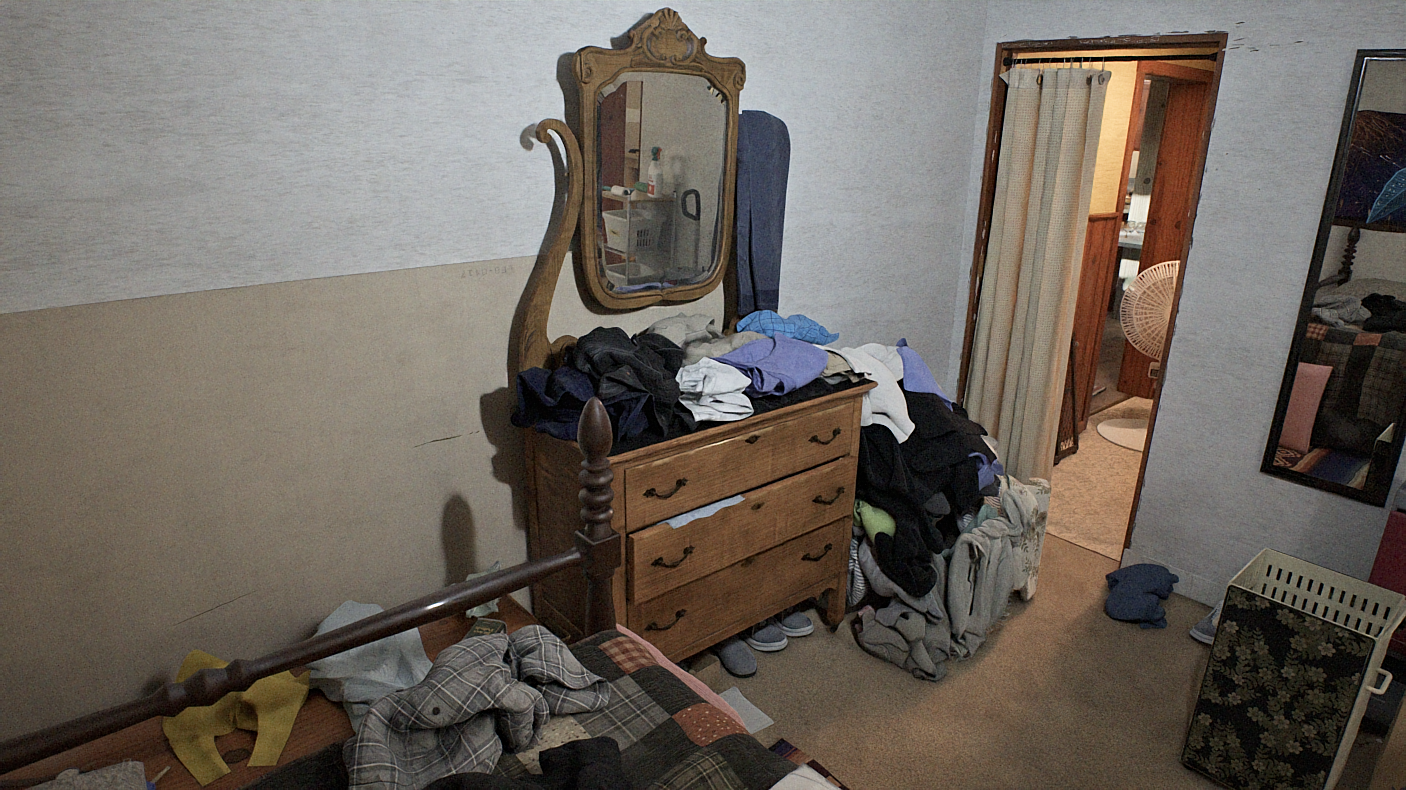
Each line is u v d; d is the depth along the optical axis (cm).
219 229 161.6
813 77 254.4
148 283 156.0
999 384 332.3
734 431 205.6
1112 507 355.2
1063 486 375.4
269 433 176.3
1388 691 223.6
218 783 139.4
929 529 243.7
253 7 155.2
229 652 181.7
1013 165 304.3
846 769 208.4
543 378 192.1
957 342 341.2
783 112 250.2
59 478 152.9
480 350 204.1
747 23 232.7
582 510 163.3
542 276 200.3
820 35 251.8
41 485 151.2
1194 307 268.1
